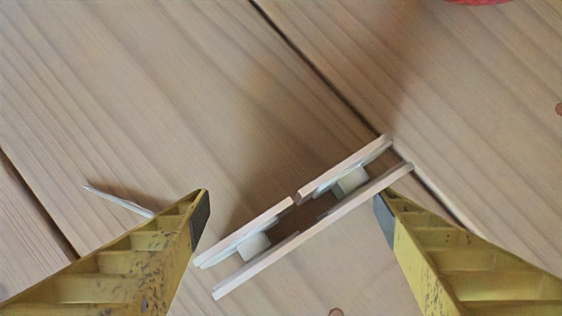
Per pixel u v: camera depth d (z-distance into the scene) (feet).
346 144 0.650
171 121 0.664
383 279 0.607
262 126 0.659
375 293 0.604
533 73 0.666
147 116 0.667
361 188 0.516
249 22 0.696
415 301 0.600
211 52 0.687
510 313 0.290
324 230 0.624
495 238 0.615
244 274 0.470
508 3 0.692
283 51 0.684
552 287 0.320
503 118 0.652
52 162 0.655
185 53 0.687
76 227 0.633
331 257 0.615
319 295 0.605
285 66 0.679
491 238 0.616
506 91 0.661
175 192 0.641
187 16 0.701
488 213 0.623
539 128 0.648
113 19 0.703
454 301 0.293
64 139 0.662
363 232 0.622
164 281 0.366
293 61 0.680
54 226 0.645
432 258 0.373
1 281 0.619
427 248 0.374
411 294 0.602
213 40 0.691
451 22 0.688
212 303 0.606
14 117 0.672
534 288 0.331
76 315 0.302
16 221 0.637
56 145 0.660
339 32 0.689
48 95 0.678
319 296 0.605
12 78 0.685
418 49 0.679
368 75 0.672
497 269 0.369
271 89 0.671
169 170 0.648
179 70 0.681
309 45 0.685
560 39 0.677
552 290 0.321
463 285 0.332
